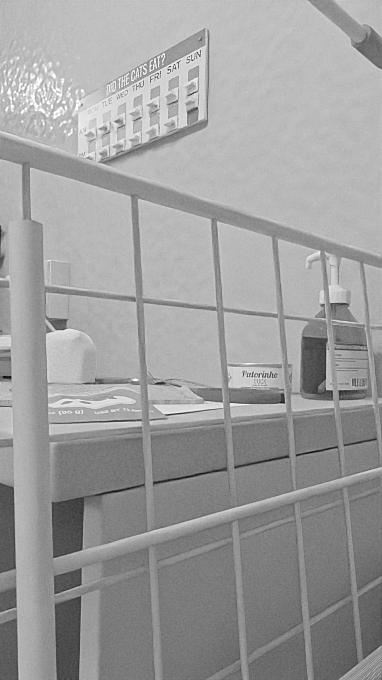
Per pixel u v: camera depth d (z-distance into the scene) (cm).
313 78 73.6
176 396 52.3
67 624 56.7
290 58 76.4
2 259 135.4
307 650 37.2
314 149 73.0
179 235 90.8
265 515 39.1
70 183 114.9
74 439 27.3
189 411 41.6
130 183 30.3
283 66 77.2
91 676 28.9
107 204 105.4
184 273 89.6
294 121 75.5
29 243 21.4
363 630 49.3
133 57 101.5
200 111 87.1
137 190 30.8
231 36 84.4
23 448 20.4
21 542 20.1
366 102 68.0
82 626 29.7
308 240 43.2
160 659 28.1
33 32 128.9
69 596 25.9
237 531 33.5
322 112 72.4
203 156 87.6
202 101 86.9
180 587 32.9
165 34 95.4
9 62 137.0
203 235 86.9
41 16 126.5
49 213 120.4
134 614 30.3
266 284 77.7
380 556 51.9
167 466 32.3
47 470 20.8
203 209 34.6
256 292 78.9
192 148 89.5
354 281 68.1
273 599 39.6
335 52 71.4
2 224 136.1
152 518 28.9
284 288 75.5
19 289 21.1
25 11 132.1
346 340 68.6
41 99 124.9
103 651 28.8
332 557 45.6
